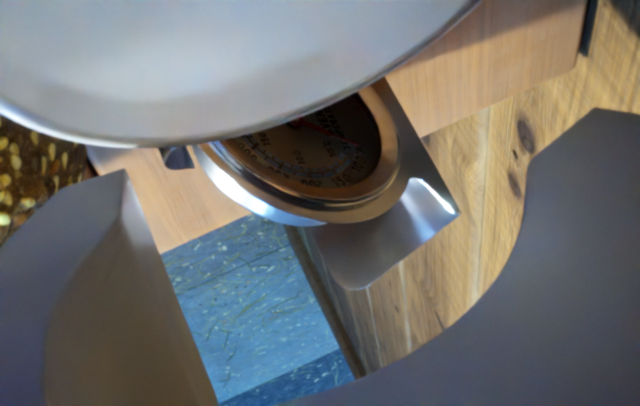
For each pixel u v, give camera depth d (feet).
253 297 8.519
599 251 0.380
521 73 1.057
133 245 0.516
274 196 0.701
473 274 2.219
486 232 1.920
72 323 0.445
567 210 0.411
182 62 0.534
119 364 0.489
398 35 0.544
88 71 0.496
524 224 0.405
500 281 0.374
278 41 0.550
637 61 0.991
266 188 0.702
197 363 0.637
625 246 0.380
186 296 7.989
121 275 0.497
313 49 0.550
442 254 2.431
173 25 0.538
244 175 0.700
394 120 0.815
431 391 0.336
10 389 0.385
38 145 0.695
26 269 0.468
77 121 0.483
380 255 0.828
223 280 8.024
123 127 0.504
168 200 0.980
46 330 0.413
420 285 2.971
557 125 1.295
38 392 0.380
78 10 0.504
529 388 0.327
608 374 0.324
